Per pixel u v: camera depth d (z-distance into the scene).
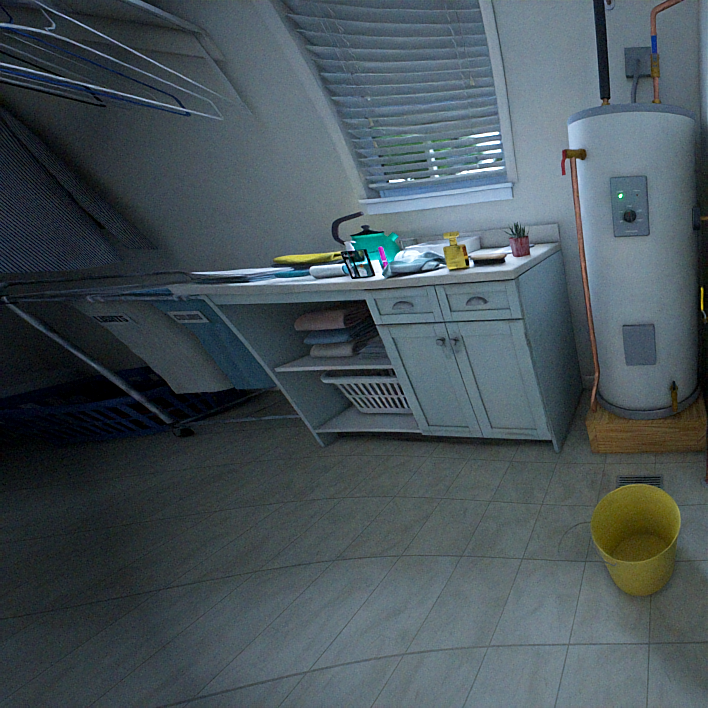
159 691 0.814
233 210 1.560
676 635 0.795
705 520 1.134
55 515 1.302
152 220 1.588
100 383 1.652
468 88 1.400
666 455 1.458
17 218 1.393
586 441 1.553
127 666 0.865
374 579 0.941
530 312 1.248
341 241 1.261
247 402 1.894
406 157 1.492
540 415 1.364
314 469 1.360
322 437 1.478
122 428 1.642
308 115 1.391
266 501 1.231
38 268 1.414
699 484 1.295
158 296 1.328
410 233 1.612
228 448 1.531
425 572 0.951
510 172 1.501
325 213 1.562
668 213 1.123
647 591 0.878
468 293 1.158
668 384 1.377
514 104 1.387
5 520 1.310
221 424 1.712
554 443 1.452
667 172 1.070
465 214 1.583
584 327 1.838
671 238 1.162
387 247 1.328
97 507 1.309
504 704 0.698
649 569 0.811
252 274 1.153
